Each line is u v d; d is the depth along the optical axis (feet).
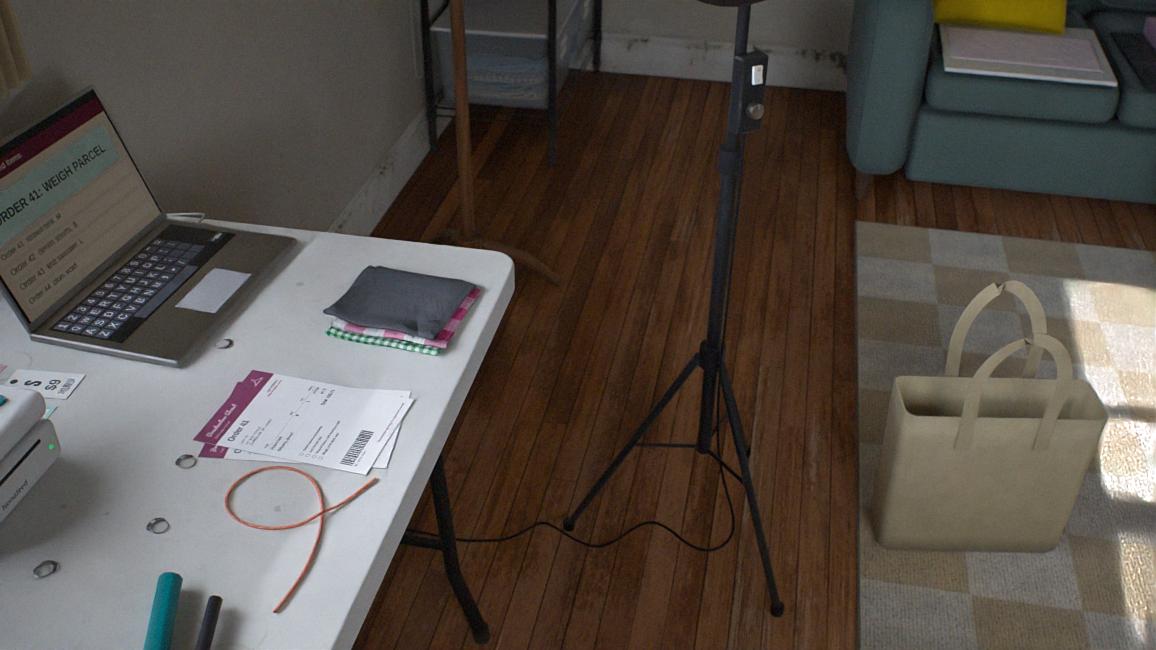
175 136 6.923
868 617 6.638
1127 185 10.229
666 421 8.162
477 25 11.125
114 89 6.230
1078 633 6.542
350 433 4.273
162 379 4.554
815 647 6.478
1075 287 9.653
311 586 3.648
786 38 13.045
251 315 4.939
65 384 4.516
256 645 3.449
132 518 3.898
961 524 6.919
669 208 10.812
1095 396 6.596
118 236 5.246
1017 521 6.891
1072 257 10.067
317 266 5.281
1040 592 6.802
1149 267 9.933
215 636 3.476
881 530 7.016
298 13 8.436
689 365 6.522
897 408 6.617
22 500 3.967
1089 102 9.800
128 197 5.337
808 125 12.405
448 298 4.983
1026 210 10.827
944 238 10.332
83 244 5.049
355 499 3.985
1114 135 10.004
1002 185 10.474
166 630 3.411
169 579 3.566
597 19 13.208
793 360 8.787
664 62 13.449
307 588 3.641
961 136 10.291
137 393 4.477
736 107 5.497
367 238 5.498
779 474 7.698
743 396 8.409
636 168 11.510
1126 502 7.455
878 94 10.167
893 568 6.961
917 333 9.067
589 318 9.253
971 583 6.861
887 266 9.919
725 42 13.216
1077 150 10.144
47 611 3.552
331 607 3.576
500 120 11.423
